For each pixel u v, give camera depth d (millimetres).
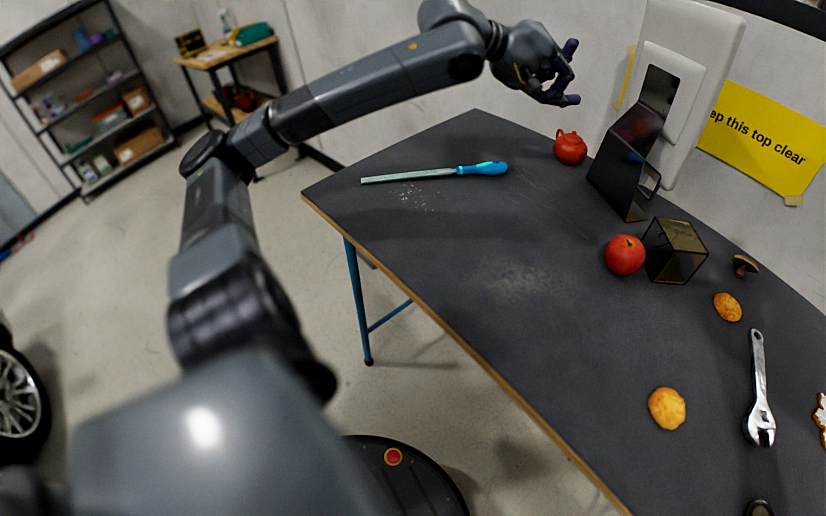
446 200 606
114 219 2514
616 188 474
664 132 352
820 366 198
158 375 1415
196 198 415
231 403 158
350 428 1105
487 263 494
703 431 247
